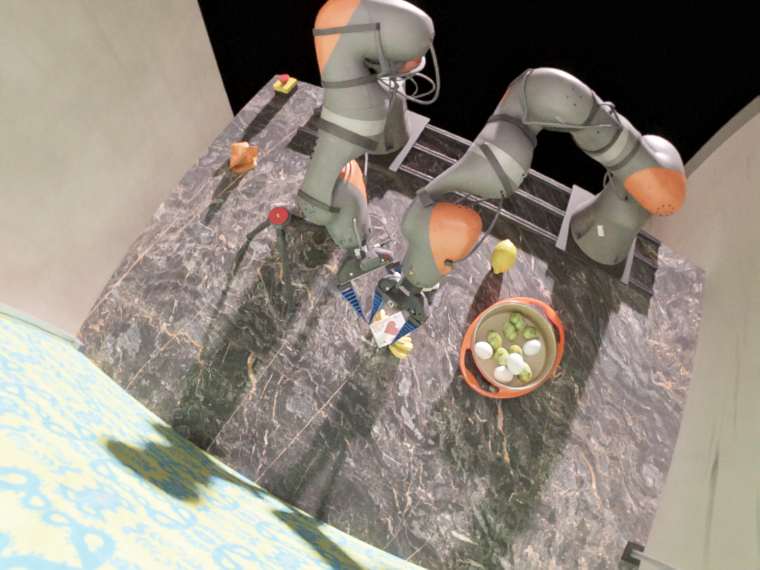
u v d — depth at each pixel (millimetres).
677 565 873
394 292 934
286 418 1066
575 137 854
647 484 1009
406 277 936
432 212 849
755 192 1156
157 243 1242
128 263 1212
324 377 1112
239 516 661
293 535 724
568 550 943
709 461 934
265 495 936
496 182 813
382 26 638
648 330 1193
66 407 586
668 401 1105
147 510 445
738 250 1157
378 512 985
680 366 1149
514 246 1281
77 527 314
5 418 414
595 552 937
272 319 1165
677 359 1158
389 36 651
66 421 531
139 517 411
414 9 643
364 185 979
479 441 1061
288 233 1268
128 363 1093
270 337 1146
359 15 629
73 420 556
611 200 1094
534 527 972
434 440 1060
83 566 275
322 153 825
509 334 1134
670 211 901
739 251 1150
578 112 740
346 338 1154
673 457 1099
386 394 1101
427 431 1068
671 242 1727
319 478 1012
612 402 1105
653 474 1020
